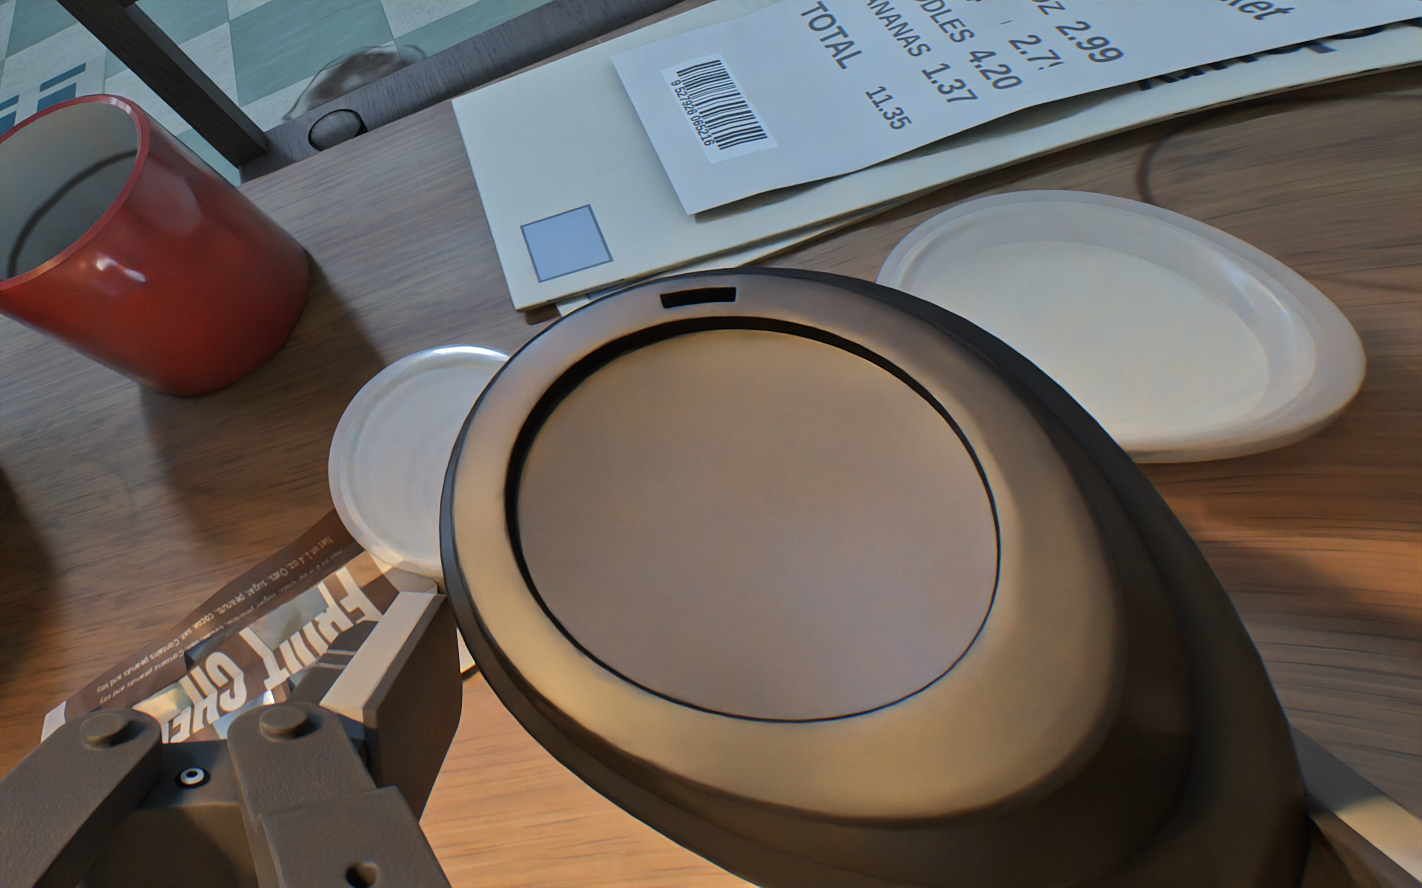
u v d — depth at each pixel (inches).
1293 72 8.69
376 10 66.66
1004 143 9.43
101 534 11.99
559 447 5.35
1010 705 3.70
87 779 3.69
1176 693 3.78
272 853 2.96
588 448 5.27
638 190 11.22
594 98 12.50
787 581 4.35
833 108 10.62
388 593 9.52
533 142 12.50
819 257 9.86
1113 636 3.71
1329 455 7.22
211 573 10.87
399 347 11.67
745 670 4.18
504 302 11.36
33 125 12.36
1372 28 8.73
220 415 12.33
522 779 8.04
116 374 13.76
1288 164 8.42
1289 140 8.54
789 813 3.79
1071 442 4.27
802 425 4.82
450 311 11.65
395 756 4.31
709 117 11.19
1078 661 3.70
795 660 4.12
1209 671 3.85
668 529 4.77
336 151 14.64
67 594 11.62
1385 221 7.97
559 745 4.57
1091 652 3.70
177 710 9.81
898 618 4.06
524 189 12.05
